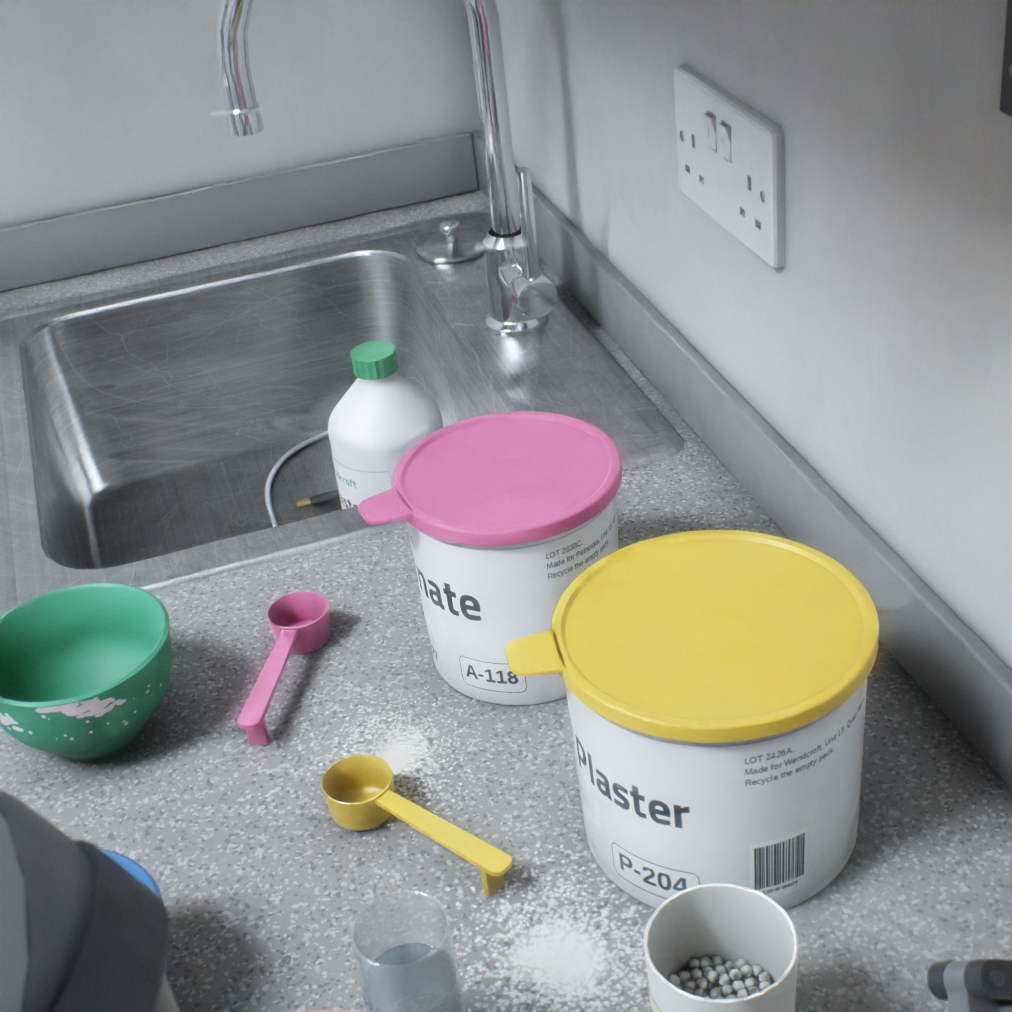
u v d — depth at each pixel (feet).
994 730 2.617
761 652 2.332
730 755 2.239
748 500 3.434
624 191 3.862
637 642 2.382
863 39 2.536
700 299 3.542
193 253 4.941
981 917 2.397
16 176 4.705
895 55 2.451
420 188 5.079
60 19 4.523
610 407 3.828
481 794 2.737
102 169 4.773
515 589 2.769
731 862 2.363
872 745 2.742
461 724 2.900
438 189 5.100
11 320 4.628
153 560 3.459
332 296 4.835
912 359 2.646
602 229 4.108
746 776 2.264
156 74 4.682
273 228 4.994
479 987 2.382
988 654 2.613
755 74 2.964
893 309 2.667
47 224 4.768
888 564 2.857
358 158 4.965
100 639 3.058
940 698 2.783
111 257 4.879
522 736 2.855
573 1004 2.335
